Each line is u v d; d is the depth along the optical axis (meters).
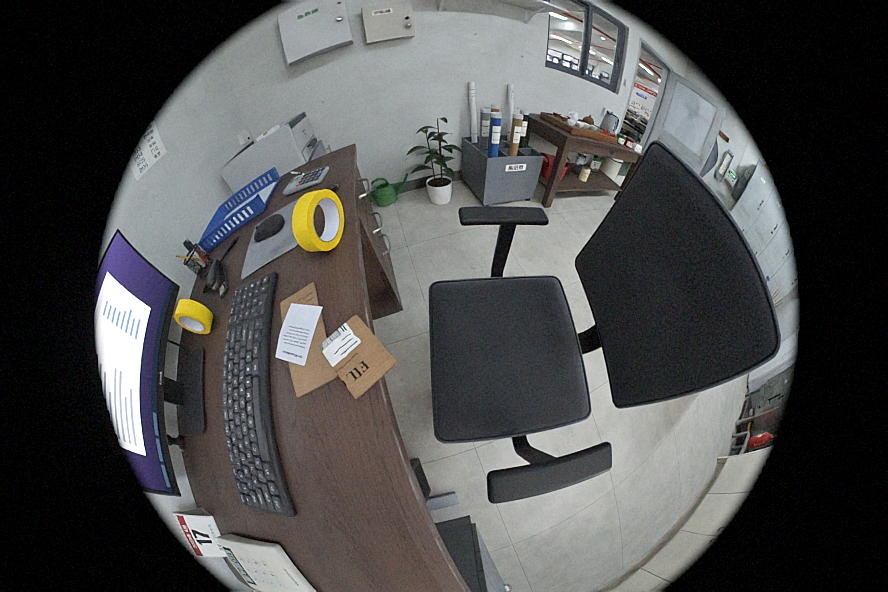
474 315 0.592
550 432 0.826
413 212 1.469
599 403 0.856
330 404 0.242
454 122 1.153
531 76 0.822
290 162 0.597
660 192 0.211
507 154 1.204
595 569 0.351
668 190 0.192
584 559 0.429
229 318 0.279
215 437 0.197
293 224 0.270
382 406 0.242
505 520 0.649
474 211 0.482
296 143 0.548
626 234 0.325
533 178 1.292
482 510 0.685
